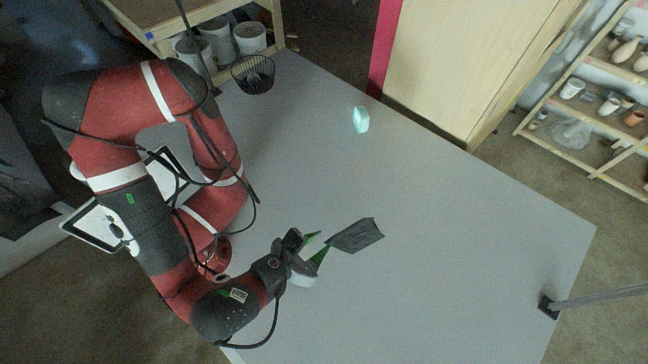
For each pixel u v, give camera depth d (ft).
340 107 4.937
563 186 7.580
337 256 3.508
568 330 5.724
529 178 7.708
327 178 4.133
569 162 8.016
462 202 3.939
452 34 3.694
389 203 3.919
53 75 9.826
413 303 3.224
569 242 3.639
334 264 3.454
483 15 3.312
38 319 5.738
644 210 7.214
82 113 1.355
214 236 2.508
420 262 3.478
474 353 2.967
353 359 2.926
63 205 6.374
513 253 3.553
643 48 6.304
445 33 3.751
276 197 3.952
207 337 1.539
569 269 3.453
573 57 7.506
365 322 3.113
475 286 3.332
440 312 3.176
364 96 5.096
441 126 4.736
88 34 11.189
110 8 7.050
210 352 5.452
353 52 10.750
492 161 8.010
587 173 7.816
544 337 3.055
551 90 7.102
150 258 1.687
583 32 7.076
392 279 3.365
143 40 7.175
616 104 6.679
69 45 10.779
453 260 3.496
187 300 1.706
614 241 6.757
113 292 6.024
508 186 4.089
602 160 7.648
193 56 8.087
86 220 1.850
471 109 4.152
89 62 10.239
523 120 8.039
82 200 7.207
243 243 3.587
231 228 3.695
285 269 1.674
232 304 1.604
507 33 3.250
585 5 4.123
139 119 1.496
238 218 3.773
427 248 3.575
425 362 2.919
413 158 4.347
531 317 3.160
